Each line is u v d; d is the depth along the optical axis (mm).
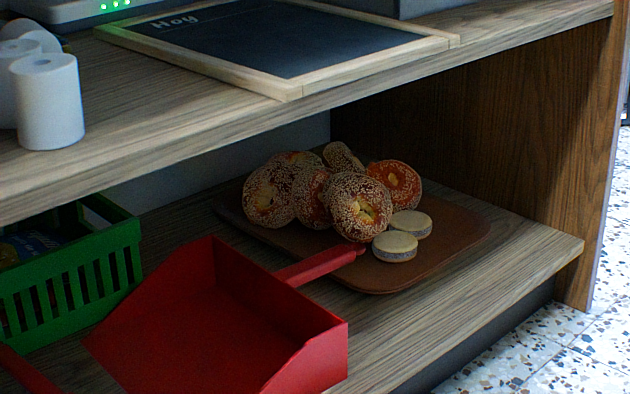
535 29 883
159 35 783
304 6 888
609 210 1506
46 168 517
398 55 719
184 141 575
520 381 1053
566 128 1126
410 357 909
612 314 1193
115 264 938
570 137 1125
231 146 1306
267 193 1153
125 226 930
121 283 949
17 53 564
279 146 1387
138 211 1204
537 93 1142
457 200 1269
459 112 1251
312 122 1430
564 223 1175
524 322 1178
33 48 575
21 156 535
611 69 1048
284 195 1143
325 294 1024
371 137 1400
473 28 851
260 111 621
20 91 527
